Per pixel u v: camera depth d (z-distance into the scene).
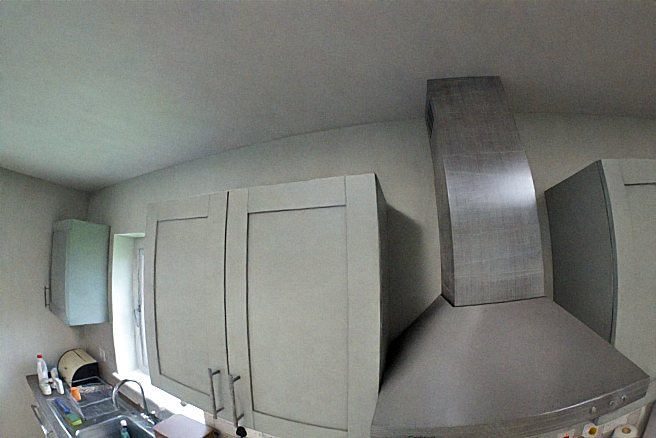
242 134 1.020
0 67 0.293
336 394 0.503
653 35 0.194
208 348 0.623
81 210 1.595
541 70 0.525
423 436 0.302
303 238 0.599
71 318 1.043
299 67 0.644
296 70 0.656
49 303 1.170
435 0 0.396
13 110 0.490
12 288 0.913
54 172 1.157
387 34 0.516
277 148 1.070
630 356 0.264
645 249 0.301
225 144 1.101
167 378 0.659
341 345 0.524
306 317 0.562
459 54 0.549
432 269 0.790
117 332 1.307
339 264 0.561
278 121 0.934
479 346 0.420
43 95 0.501
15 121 0.553
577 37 0.357
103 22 0.357
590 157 0.635
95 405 0.890
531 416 0.248
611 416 0.235
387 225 0.848
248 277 0.629
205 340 0.640
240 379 0.576
